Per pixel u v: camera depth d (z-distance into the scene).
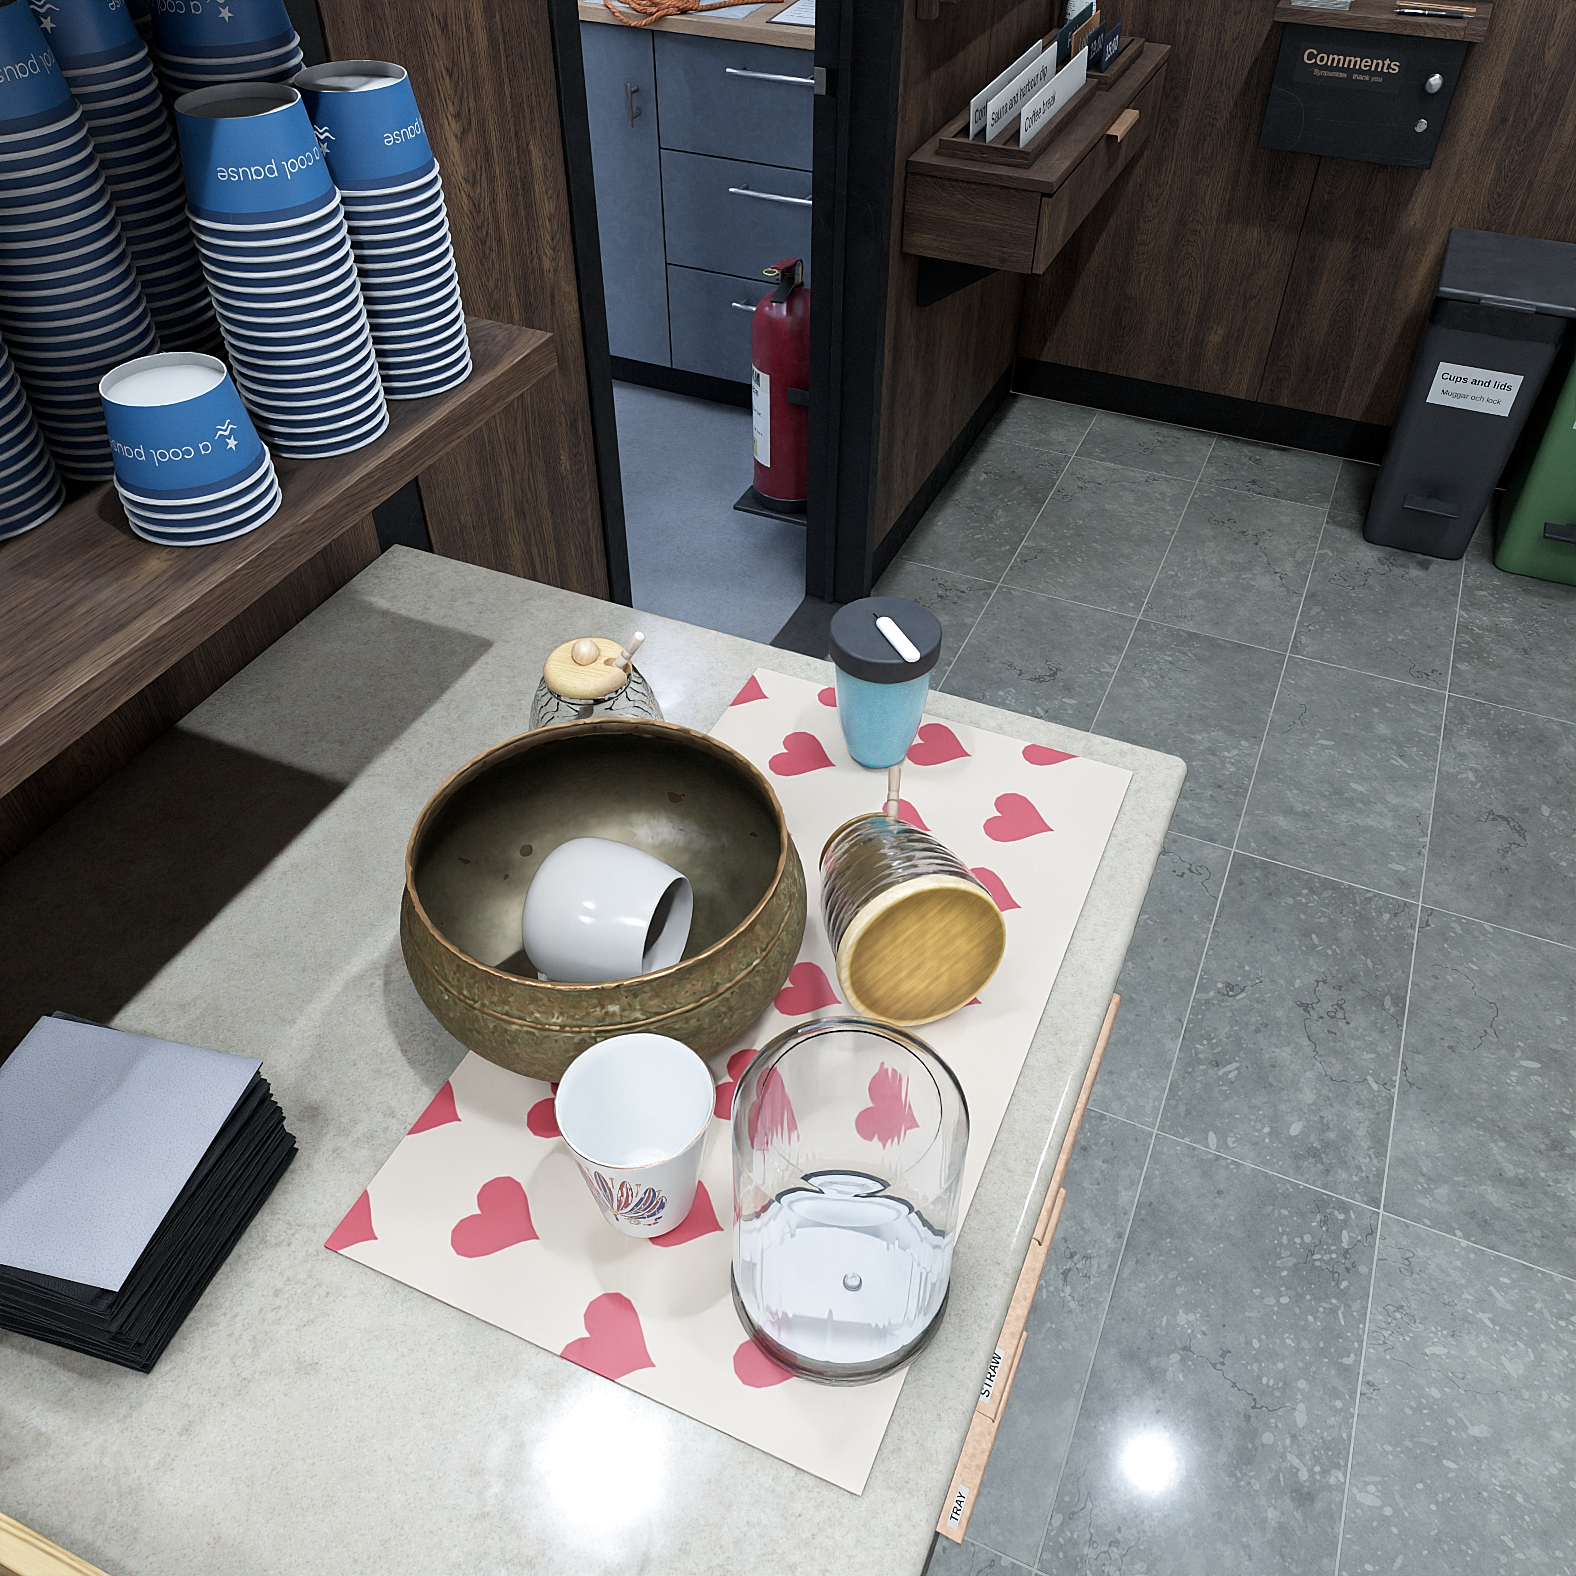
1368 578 2.885
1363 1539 1.488
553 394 1.463
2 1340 0.709
